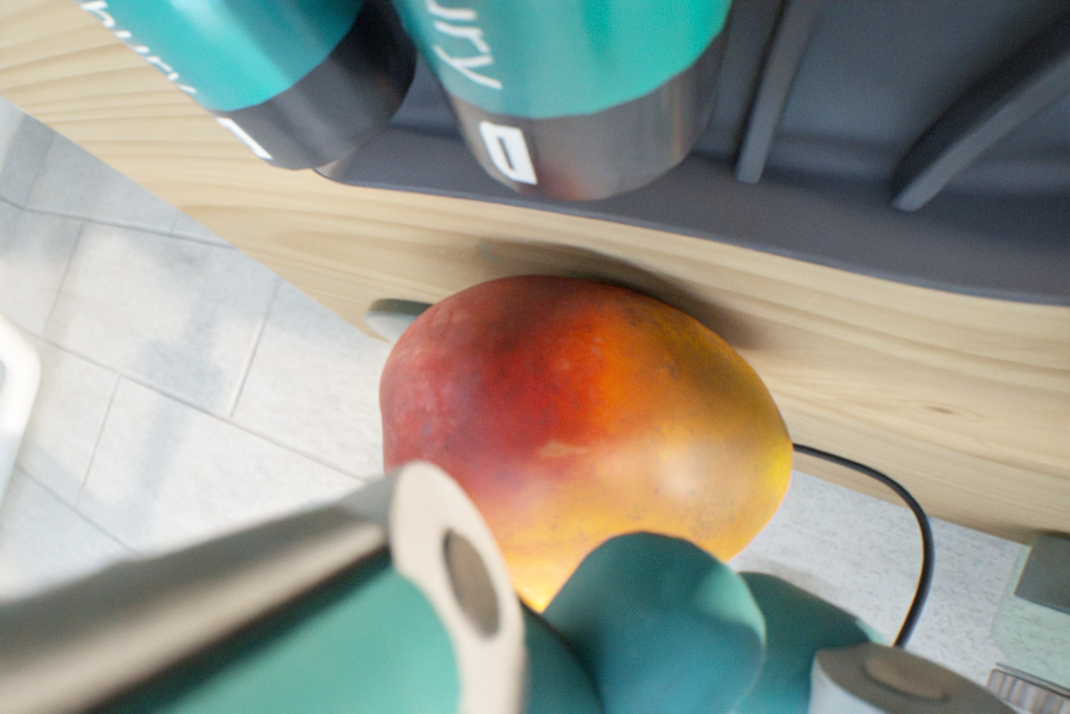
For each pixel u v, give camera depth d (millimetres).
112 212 794
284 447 592
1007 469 176
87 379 759
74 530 727
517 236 171
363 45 67
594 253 160
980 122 50
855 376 157
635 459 128
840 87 61
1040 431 137
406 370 165
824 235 74
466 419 143
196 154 199
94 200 821
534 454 133
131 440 700
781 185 78
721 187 83
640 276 161
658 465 128
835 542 353
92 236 807
